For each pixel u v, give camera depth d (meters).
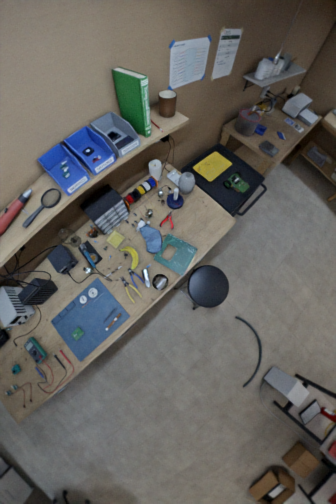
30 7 0.163
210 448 1.336
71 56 0.329
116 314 0.877
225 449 1.326
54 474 1.173
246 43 0.638
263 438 1.343
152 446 1.349
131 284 0.923
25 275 0.918
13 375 0.766
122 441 1.359
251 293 1.785
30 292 0.745
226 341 1.655
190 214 1.034
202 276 1.215
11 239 0.509
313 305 1.738
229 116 1.236
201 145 1.326
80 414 1.429
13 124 0.371
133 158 0.906
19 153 0.452
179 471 1.255
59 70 0.342
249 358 1.603
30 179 0.555
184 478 1.226
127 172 0.964
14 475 1.029
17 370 0.762
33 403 0.729
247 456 1.286
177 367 1.589
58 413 1.417
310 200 2.122
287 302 1.754
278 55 0.236
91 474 1.213
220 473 1.234
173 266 0.927
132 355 1.618
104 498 1.112
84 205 0.844
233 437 1.366
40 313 0.869
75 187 0.540
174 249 0.975
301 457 1.108
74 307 0.883
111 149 0.595
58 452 1.274
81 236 0.994
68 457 1.264
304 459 1.095
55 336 0.841
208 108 0.977
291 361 1.577
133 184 1.101
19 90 0.312
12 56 0.232
